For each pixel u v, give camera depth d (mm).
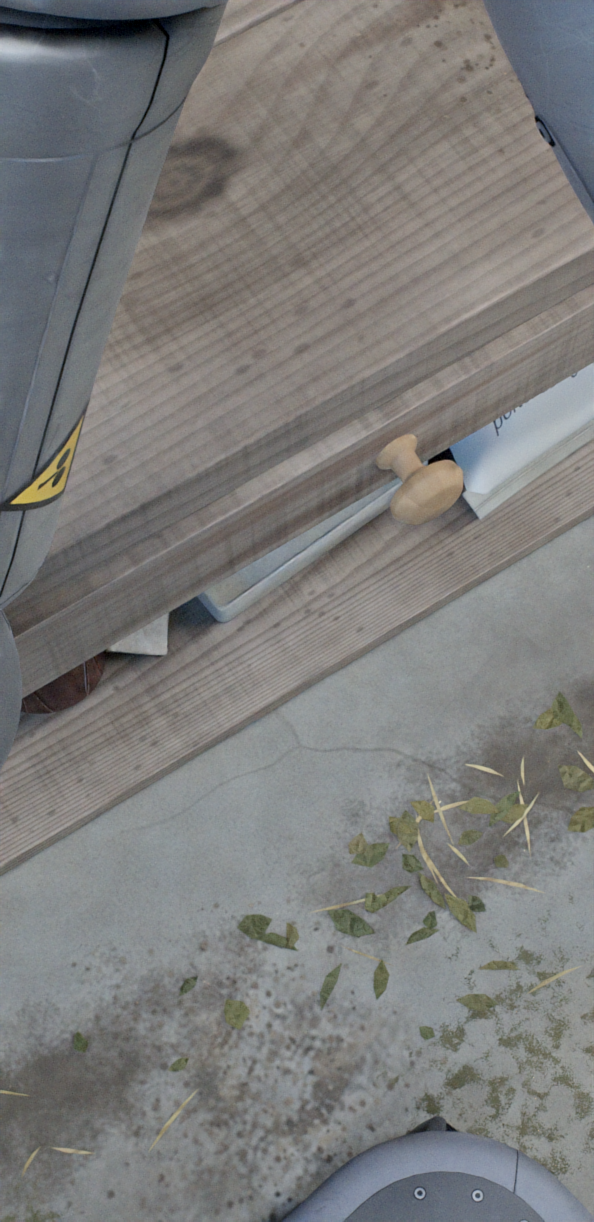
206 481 704
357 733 1560
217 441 698
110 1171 1423
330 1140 1433
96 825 1529
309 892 1508
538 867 1517
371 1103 1444
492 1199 1179
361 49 768
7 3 215
